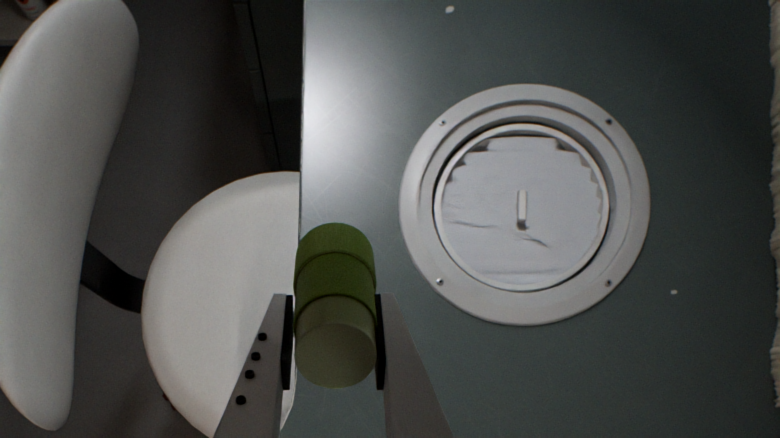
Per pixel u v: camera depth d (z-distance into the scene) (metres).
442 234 0.497
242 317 0.742
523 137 0.501
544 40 0.495
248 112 1.332
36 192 0.502
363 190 0.498
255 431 0.153
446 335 0.490
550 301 0.484
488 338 0.488
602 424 0.480
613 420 0.480
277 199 0.747
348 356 0.174
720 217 0.482
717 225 0.482
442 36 0.500
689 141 0.486
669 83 0.488
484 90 0.496
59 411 0.550
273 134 1.027
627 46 0.491
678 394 0.478
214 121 1.335
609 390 0.481
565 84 0.493
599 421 0.481
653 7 0.492
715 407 0.476
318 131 0.502
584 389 0.482
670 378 0.479
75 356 1.330
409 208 0.490
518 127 0.497
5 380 0.478
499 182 0.503
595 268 0.484
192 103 1.339
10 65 0.460
